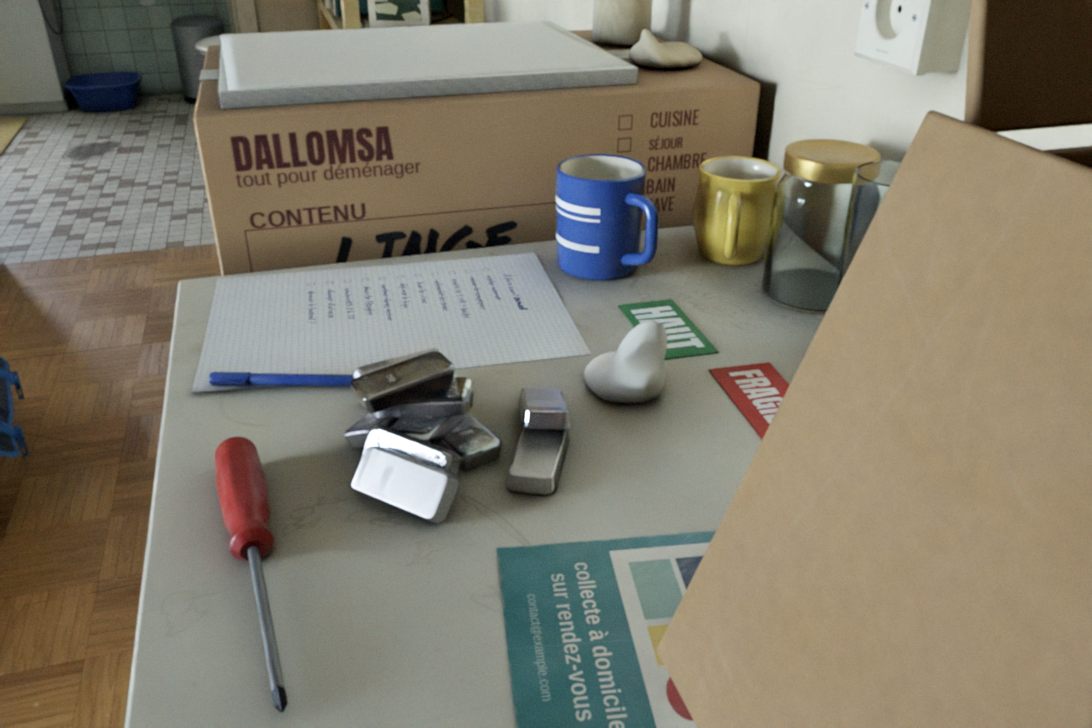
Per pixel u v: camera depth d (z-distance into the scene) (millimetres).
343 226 869
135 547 1636
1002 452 142
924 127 169
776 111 942
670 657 214
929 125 168
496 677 430
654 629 457
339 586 482
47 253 2821
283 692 412
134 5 4450
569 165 839
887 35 705
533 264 861
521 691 422
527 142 882
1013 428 141
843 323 180
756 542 193
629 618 463
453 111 847
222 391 655
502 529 524
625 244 817
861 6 786
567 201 803
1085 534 128
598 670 433
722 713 193
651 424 623
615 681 428
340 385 658
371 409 565
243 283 816
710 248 860
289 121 809
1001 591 139
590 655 442
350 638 451
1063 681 127
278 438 603
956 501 149
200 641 448
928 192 165
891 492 161
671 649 214
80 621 1477
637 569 495
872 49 715
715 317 768
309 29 2635
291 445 596
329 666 435
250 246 853
